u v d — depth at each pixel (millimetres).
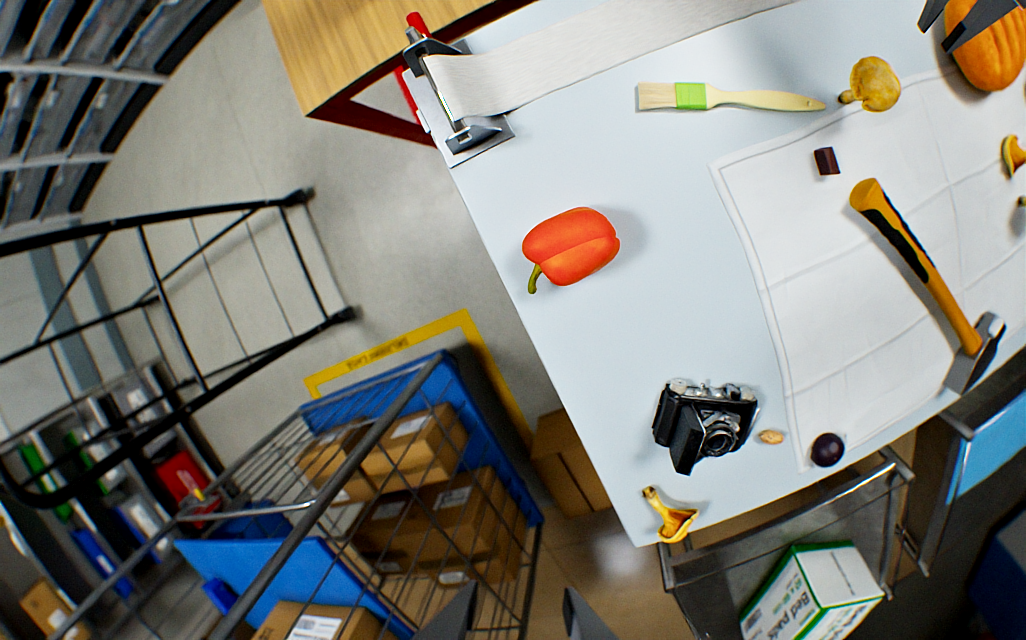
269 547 597
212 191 1428
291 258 1452
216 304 1582
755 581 545
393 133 880
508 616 1896
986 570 1229
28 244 406
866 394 427
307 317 1513
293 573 611
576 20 367
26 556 702
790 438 461
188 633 1323
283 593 653
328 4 509
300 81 552
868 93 271
